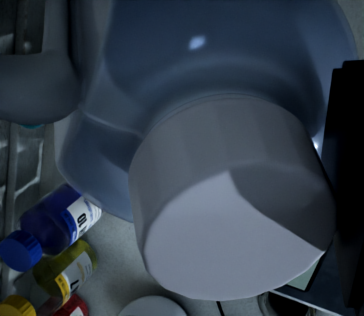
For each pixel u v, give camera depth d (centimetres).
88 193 15.1
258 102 12.4
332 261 64.1
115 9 12.5
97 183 14.5
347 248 12.0
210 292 13.2
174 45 12.5
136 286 82.1
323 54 13.6
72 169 14.5
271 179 11.4
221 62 12.8
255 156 11.2
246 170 11.1
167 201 11.3
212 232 12.0
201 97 12.8
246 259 12.7
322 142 15.0
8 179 75.0
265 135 11.7
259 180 11.3
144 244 11.9
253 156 11.2
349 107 11.8
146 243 11.9
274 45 13.0
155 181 11.7
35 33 67.1
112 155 13.9
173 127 12.1
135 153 12.7
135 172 12.5
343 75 12.3
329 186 11.9
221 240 12.2
